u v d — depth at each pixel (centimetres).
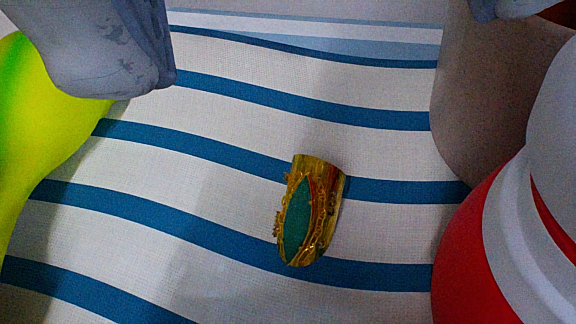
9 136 19.4
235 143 22.5
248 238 19.9
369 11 43.7
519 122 15.8
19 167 19.3
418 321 17.7
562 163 8.5
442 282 13.6
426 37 25.4
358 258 19.1
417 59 24.6
